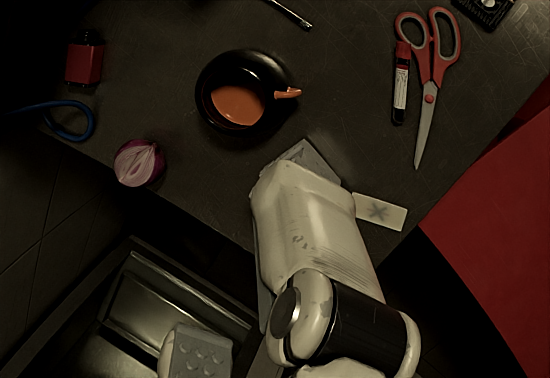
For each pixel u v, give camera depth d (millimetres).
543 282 564
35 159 751
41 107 486
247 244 642
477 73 344
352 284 53
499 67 325
